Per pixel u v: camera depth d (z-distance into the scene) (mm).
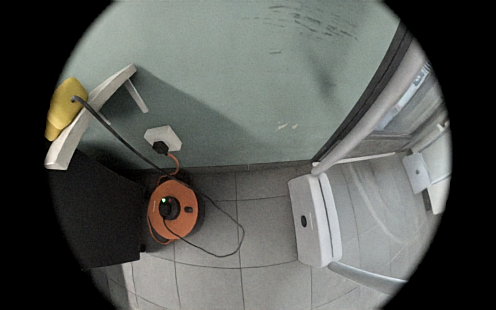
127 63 114
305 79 194
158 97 197
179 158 431
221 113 264
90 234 122
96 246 124
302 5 79
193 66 160
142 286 237
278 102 246
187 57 144
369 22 64
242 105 249
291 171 568
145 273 284
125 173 545
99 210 187
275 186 533
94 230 142
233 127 309
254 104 249
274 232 432
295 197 442
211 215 468
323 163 295
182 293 267
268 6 87
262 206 489
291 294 278
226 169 541
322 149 460
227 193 519
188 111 246
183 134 313
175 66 152
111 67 103
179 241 400
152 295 223
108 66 98
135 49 101
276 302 262
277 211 476
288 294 280
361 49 114
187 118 264
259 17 102
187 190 444
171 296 246
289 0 75
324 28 103
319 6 74
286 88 214
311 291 274
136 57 113
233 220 455
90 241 111
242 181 547
